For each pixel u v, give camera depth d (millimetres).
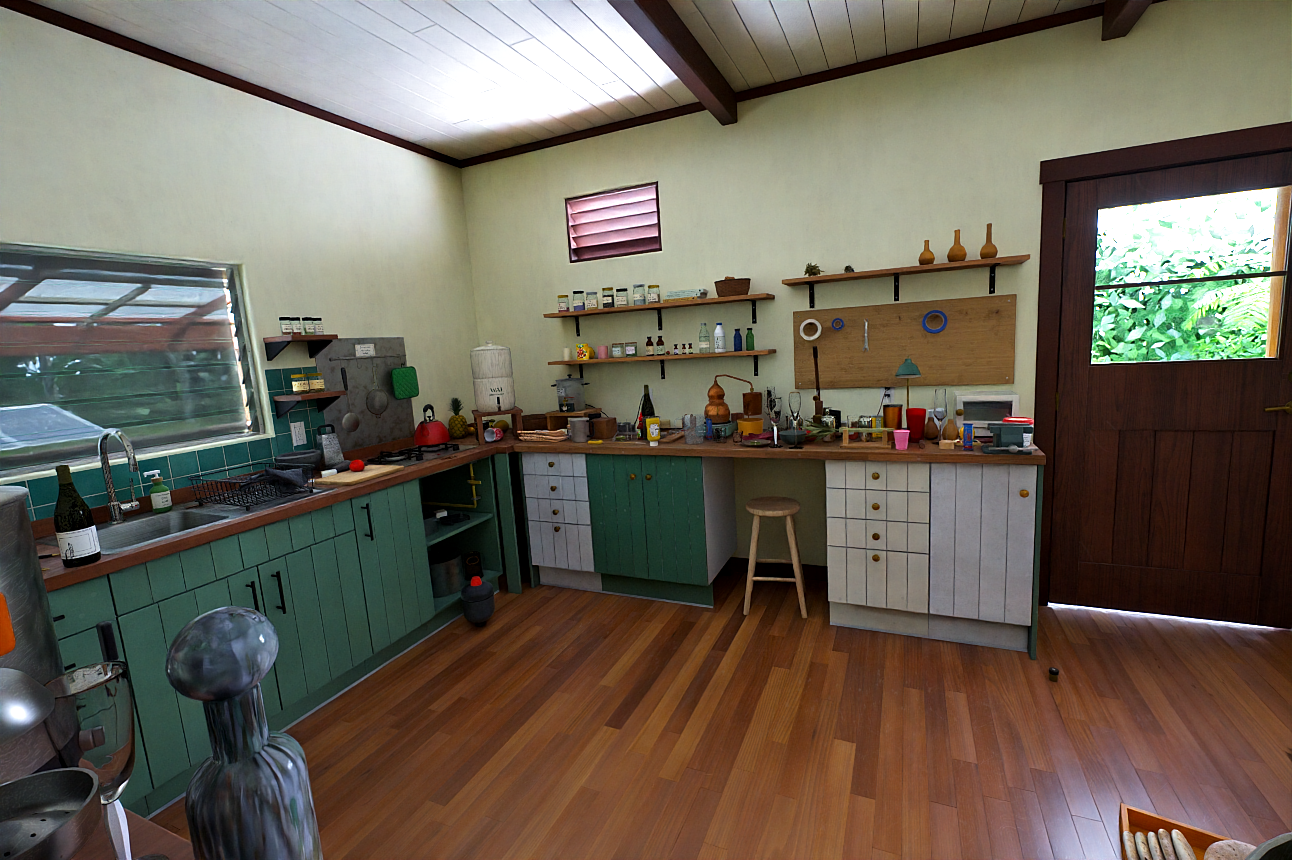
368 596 2566
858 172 2931
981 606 2488
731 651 2656
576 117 3300
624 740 2105
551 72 2743
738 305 3293
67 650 1646
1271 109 2292
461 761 2051
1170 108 2413
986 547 2442
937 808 1723
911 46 2715
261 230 2716
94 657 1701
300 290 2891
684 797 1825
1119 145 2499
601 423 3326
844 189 2970
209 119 2512
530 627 3009
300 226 2890
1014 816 1678
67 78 2087
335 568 2417
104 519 2175
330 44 2380
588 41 2486
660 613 3071
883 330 2983
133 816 711
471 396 4028
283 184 2811
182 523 2257
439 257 3748
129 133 2254
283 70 2565
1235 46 2305
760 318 3253
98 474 2167
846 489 2642
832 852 1599
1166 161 2430
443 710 2352
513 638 2905
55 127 2058
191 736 1932
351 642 2488
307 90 2767
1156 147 2436
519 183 3752
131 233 2261
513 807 1829
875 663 2487
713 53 2660
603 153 3480
